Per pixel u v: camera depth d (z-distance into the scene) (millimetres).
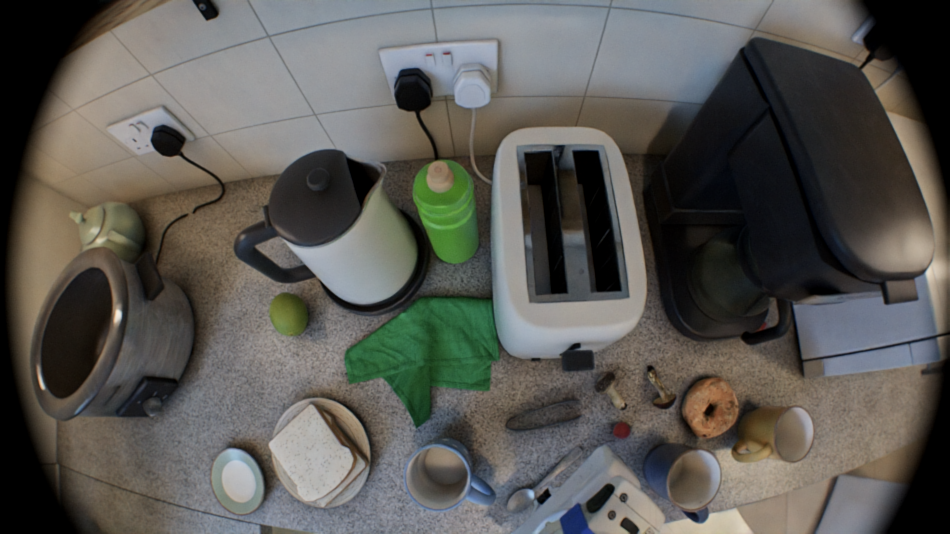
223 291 575
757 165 299
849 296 261
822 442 466
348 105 485
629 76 443
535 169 441
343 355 540
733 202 457
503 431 504
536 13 355
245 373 536
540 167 437
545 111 518
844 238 214
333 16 341
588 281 361
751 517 1193
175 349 493
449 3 341
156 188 615
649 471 443
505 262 370
